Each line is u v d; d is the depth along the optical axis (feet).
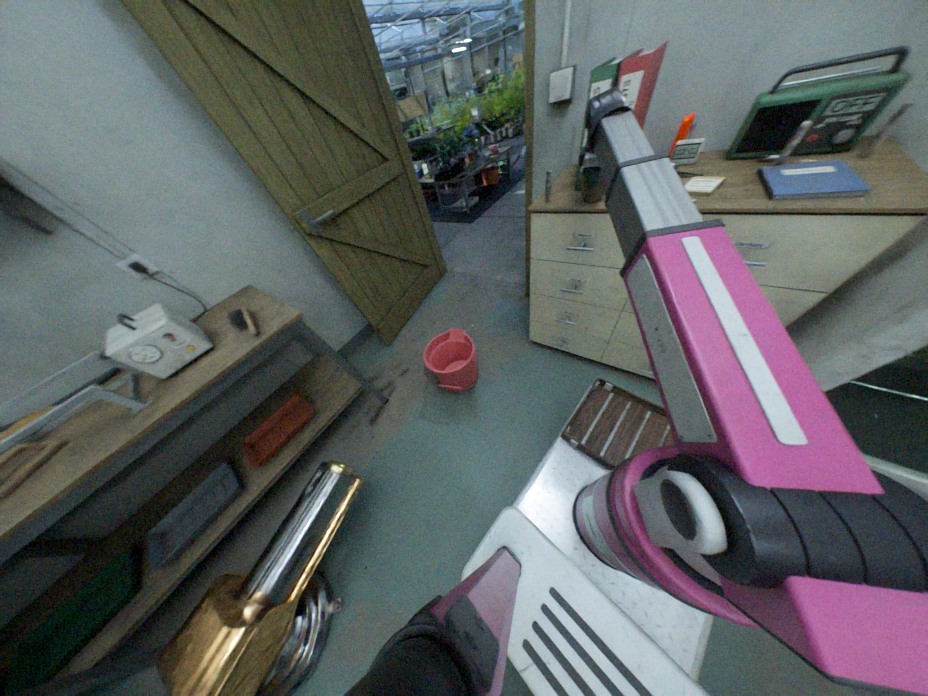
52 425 2.619
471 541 3.245
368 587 3.185
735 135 2.635
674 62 2.515
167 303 3.541
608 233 2.667
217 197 3.598
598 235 2.741
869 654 0.567
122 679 3.165
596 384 3.260
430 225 6.901
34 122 2.428
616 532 1.343
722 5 2.163
